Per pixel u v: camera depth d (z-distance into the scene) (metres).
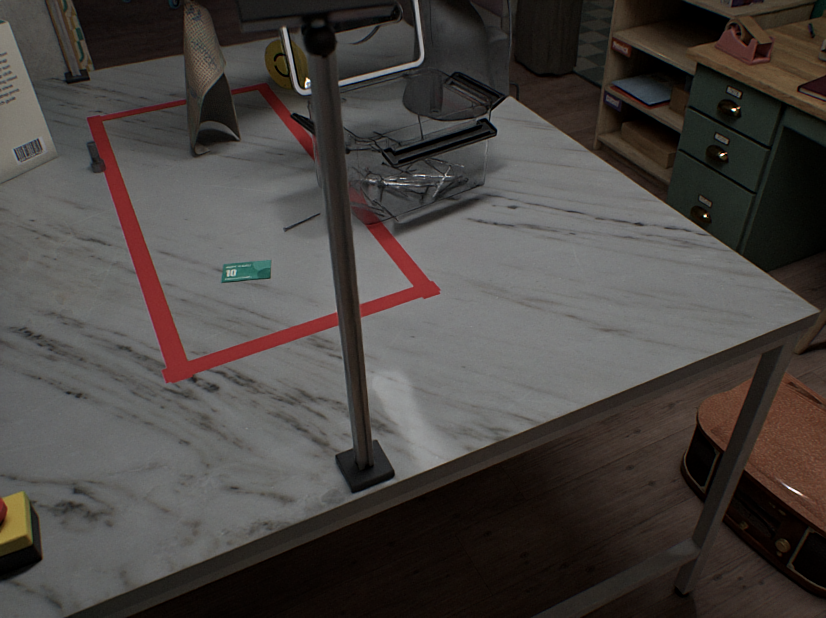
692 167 2.637
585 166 1.564
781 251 2.674
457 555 1.845
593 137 3.578
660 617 1.708
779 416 1.875
